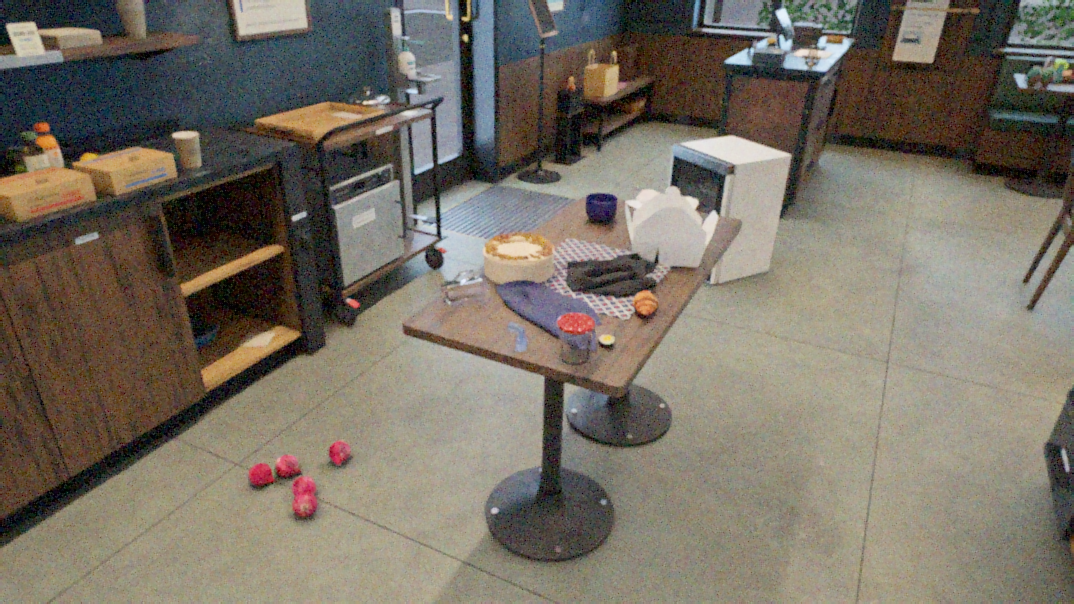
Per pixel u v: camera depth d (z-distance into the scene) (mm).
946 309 3555
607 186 5214
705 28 6668
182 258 2679
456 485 2342
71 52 2178
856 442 2592
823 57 4595
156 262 2278
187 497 2271
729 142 3824
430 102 3317
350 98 3420
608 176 5434
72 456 2179
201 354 2804
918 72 5914
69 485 2269
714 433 2619
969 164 5907
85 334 2125
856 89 6169
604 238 2306
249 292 3022
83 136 2509
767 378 2958
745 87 4417
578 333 1562
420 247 3661
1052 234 3693
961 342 3263
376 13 3686
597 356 1652
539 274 1976
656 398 2780
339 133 3029
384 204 3318
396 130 3891
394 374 2925
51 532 2135
